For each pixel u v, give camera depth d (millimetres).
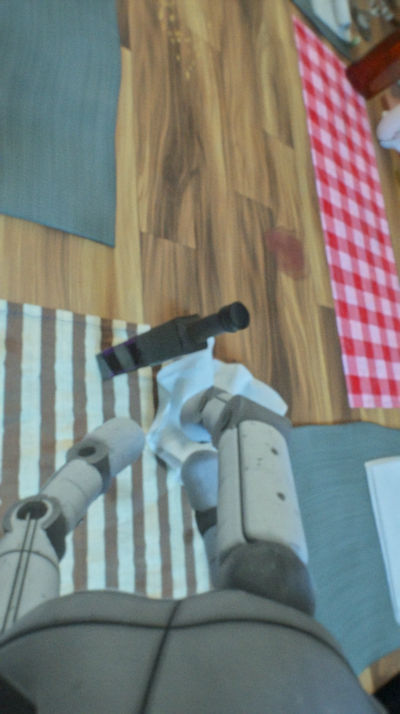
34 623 75
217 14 644
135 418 396
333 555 537
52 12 439
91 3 476
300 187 693
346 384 651
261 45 711
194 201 518
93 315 393
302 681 68
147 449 397
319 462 561
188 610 77
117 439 181
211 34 622
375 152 938
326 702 68
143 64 513
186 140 534
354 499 593
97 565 344
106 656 69
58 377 357
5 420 323
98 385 379
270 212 620
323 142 780
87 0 474
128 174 459
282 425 129
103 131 445
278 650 70
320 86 824
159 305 447
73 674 67
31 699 64
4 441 319
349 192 805
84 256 401
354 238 777
